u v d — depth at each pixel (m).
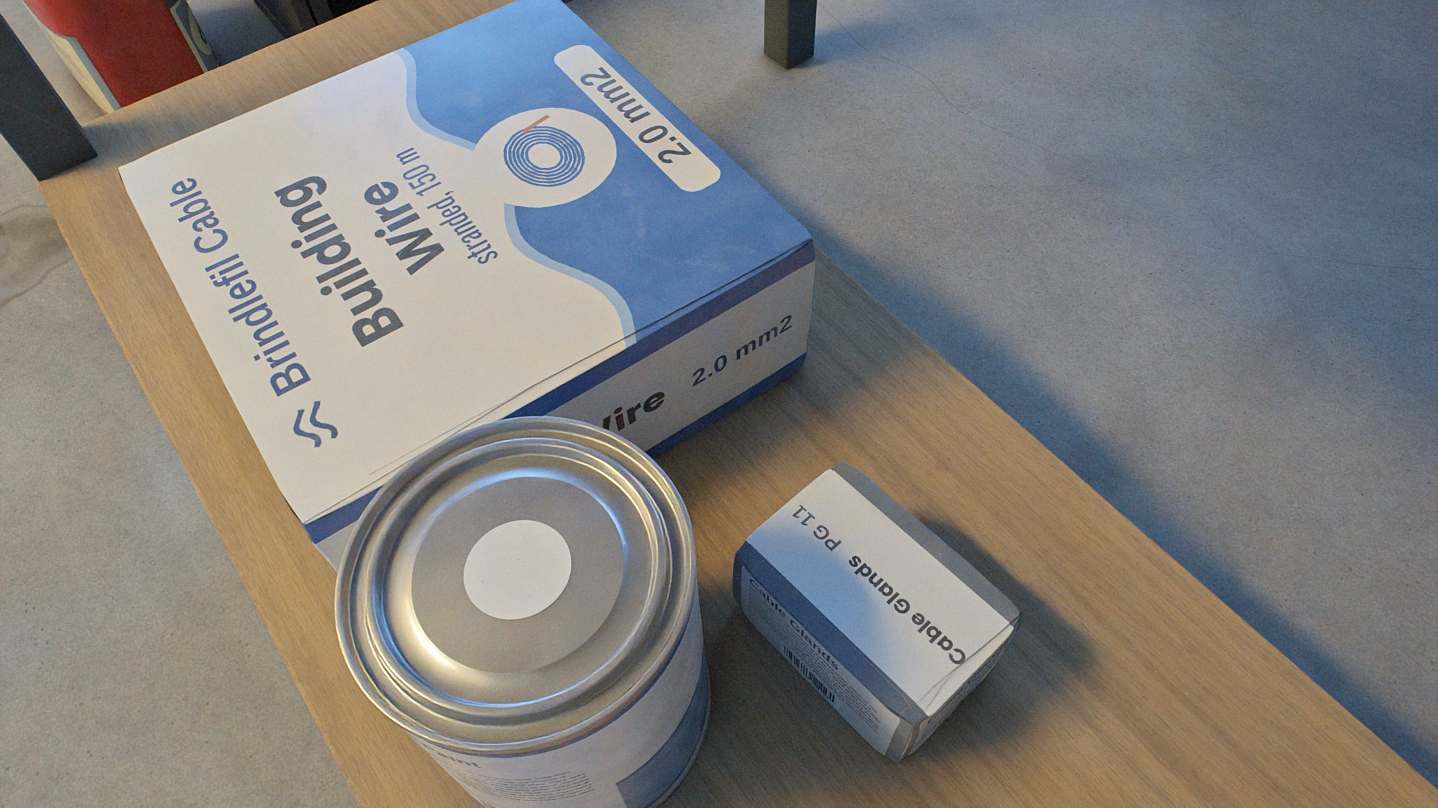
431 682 0.273
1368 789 0.366
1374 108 0.882
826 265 0.524
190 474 0.461
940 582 0.363
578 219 0.421
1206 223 0.808
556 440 0.313
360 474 0.351
